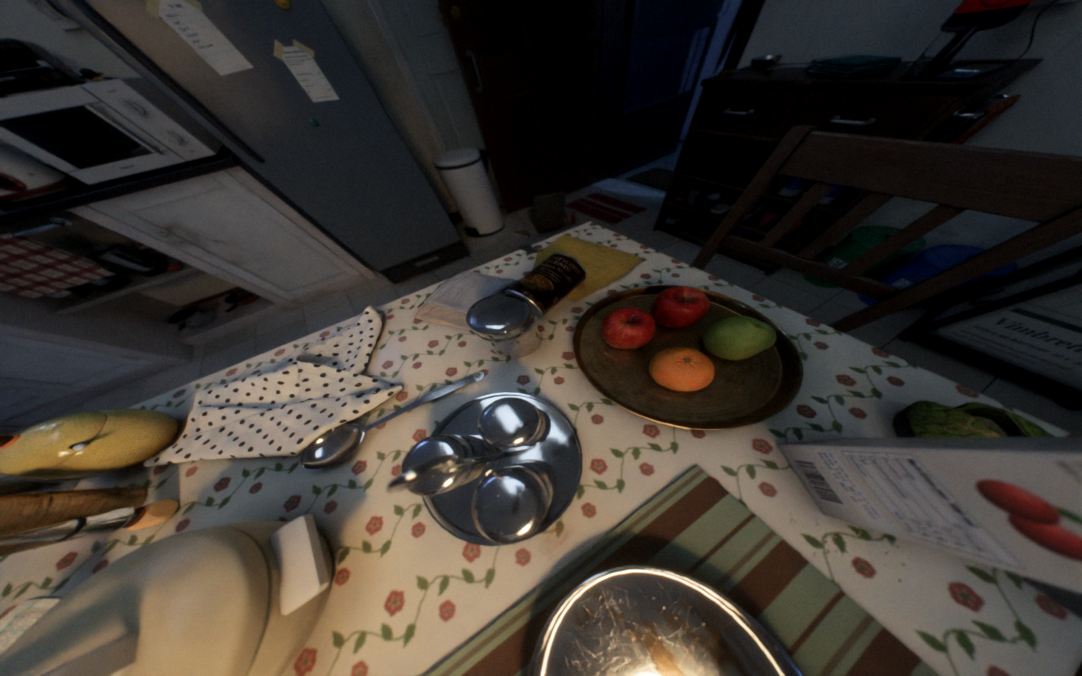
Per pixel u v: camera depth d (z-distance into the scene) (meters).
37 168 0.876
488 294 0.406
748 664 0.167
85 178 0.906
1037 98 0.709
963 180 0.358
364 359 0.366
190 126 0.984
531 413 0.234
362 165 1.066
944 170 0.364
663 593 0.191
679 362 0.256
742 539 0.206
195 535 0.186
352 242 1.289
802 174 0.475
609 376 0.312
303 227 1.297
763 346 0.263
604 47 1.495
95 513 0.253
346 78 0.862
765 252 0.599
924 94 0.679
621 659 0.174
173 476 0.298
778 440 0.250
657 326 0.352
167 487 0.291
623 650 0.176
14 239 0.867
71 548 0.262
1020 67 0.645
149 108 0.858
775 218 1.188
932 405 0.230
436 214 1.390
